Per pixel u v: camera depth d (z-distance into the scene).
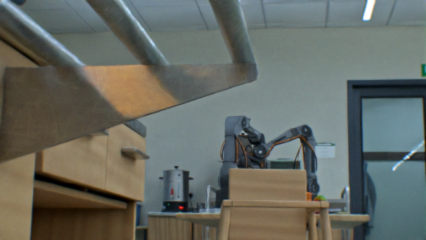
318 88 6.912
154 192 6.930
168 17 6.784
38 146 0.884
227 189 3.030
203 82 0.872
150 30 7.228
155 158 6.992
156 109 0.873
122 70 0.889
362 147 6.851
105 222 1.727
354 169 6.824
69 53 0.908
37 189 1.171
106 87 0.887
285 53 7.019
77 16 6.798
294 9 6.499
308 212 2.642
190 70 0.877
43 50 0.833
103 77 0.890
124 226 1.719
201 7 6.486
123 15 0.718
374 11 6.518
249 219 2.645
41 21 6.968
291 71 6.978
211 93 0.869
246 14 6.660
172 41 7.194
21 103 0.898
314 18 6.743
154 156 6.997
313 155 3.411
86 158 1.279
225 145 3.099
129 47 0.807
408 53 6.862
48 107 0.892
